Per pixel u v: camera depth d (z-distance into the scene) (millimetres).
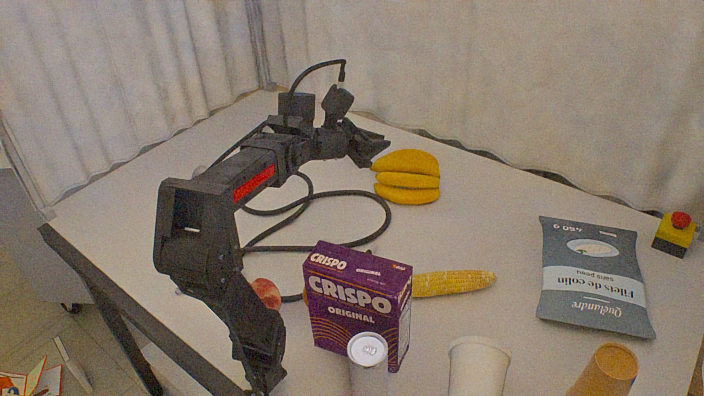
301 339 912
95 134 1336
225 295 595
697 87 922
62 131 1255
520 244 1066
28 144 1190
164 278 1055
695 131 970
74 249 1151
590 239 1006
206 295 625
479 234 1099
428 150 1375
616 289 900
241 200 625
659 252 1014
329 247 791
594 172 1147
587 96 1084
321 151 843
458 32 1214
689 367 798
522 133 1220
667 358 817
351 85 1527
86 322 2129
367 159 820
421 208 1183
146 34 1344
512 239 1079
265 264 1070
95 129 1336
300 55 1602
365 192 1225
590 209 1138
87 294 1976
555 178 1451
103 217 1236
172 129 1533
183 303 997
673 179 1054
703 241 1025
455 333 899
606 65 1012
